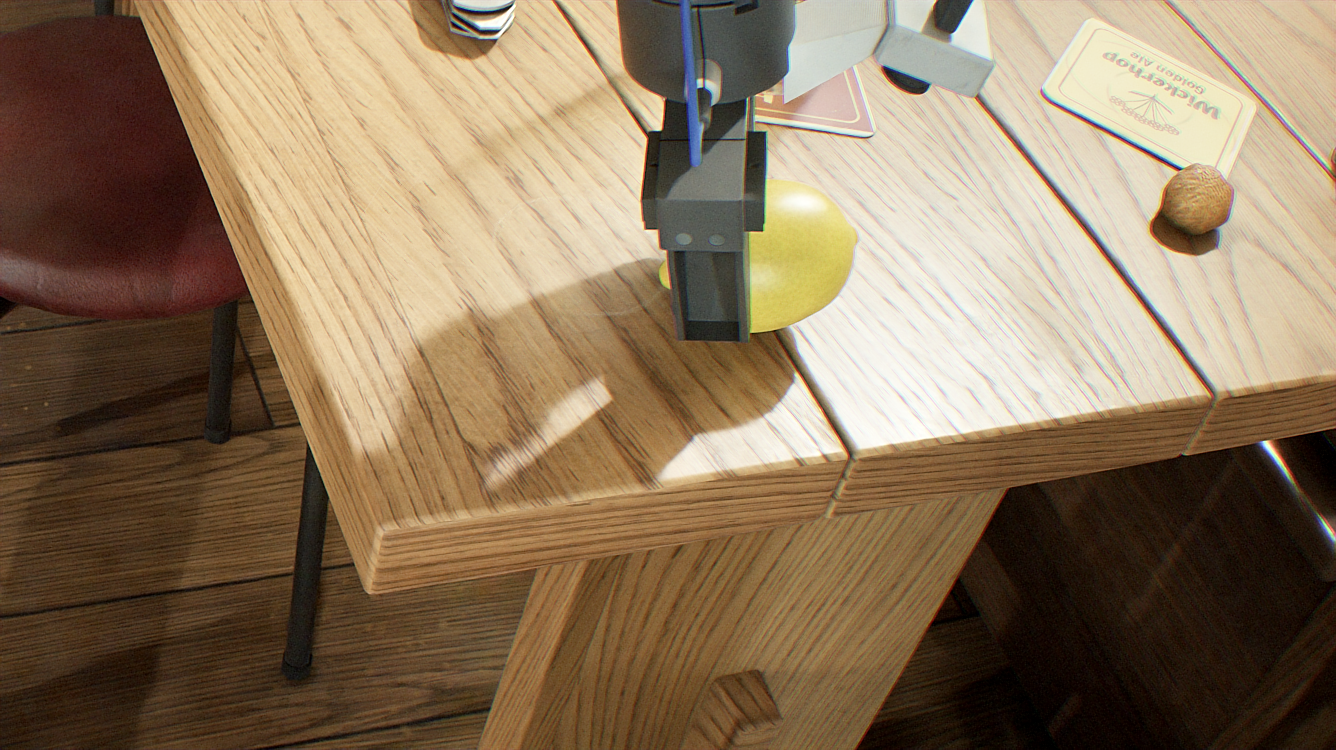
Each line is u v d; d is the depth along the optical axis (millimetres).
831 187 677
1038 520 1297
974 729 1387
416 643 1446
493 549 574
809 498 591
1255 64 762
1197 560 1114
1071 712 1278
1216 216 656
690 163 513
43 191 1104
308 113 696
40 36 1219
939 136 704
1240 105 732
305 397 618
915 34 496
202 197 1102
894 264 646
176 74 743
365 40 732
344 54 725
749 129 596
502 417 587
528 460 574
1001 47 754
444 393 594
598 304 625
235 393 1632
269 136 686
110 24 1230
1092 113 719
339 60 722
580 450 578
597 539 583
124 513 1534
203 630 1452
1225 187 659
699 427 586
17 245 1075
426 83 712
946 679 1421
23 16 2035
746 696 1022
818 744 1131
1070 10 781
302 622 1368
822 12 523
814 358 610
